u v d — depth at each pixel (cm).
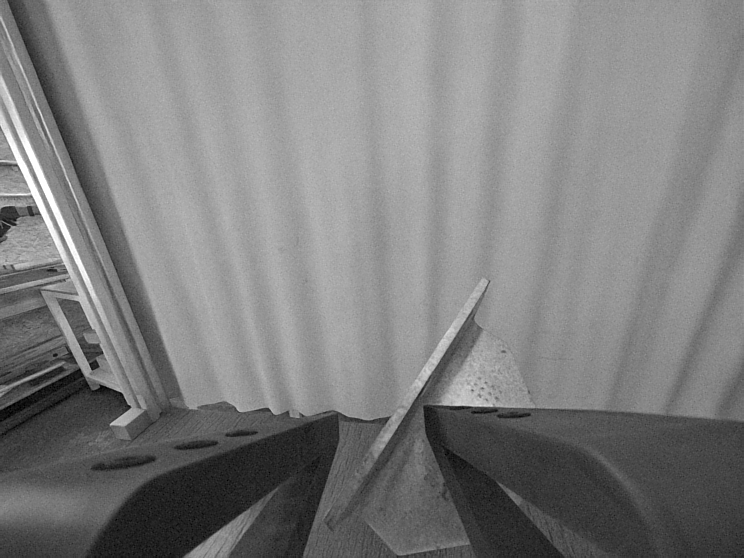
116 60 35.6
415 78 30.4
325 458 7.6
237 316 45.8
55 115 39.1
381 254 38.2
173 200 41.5
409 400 7.5
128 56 35.5
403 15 29.1
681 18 25.2
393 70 31.0
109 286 44.5
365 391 45.6
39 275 161.8
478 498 5.8
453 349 10.8
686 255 32.0
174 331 48.6
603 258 33.3
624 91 28.0
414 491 9.0
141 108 37.5
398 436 8.8
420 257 36.8
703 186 29.5
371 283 39.2
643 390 38.4
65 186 39.4
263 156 35.4
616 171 30.3
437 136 32.0
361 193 35.0
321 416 8.0
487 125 30.5
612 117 28.9
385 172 34.8
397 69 30.9
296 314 42.8
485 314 38.8
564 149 30.0
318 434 7.2
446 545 8.2
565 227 33.0
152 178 40.6
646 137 28.7
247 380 49.8
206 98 34.1
